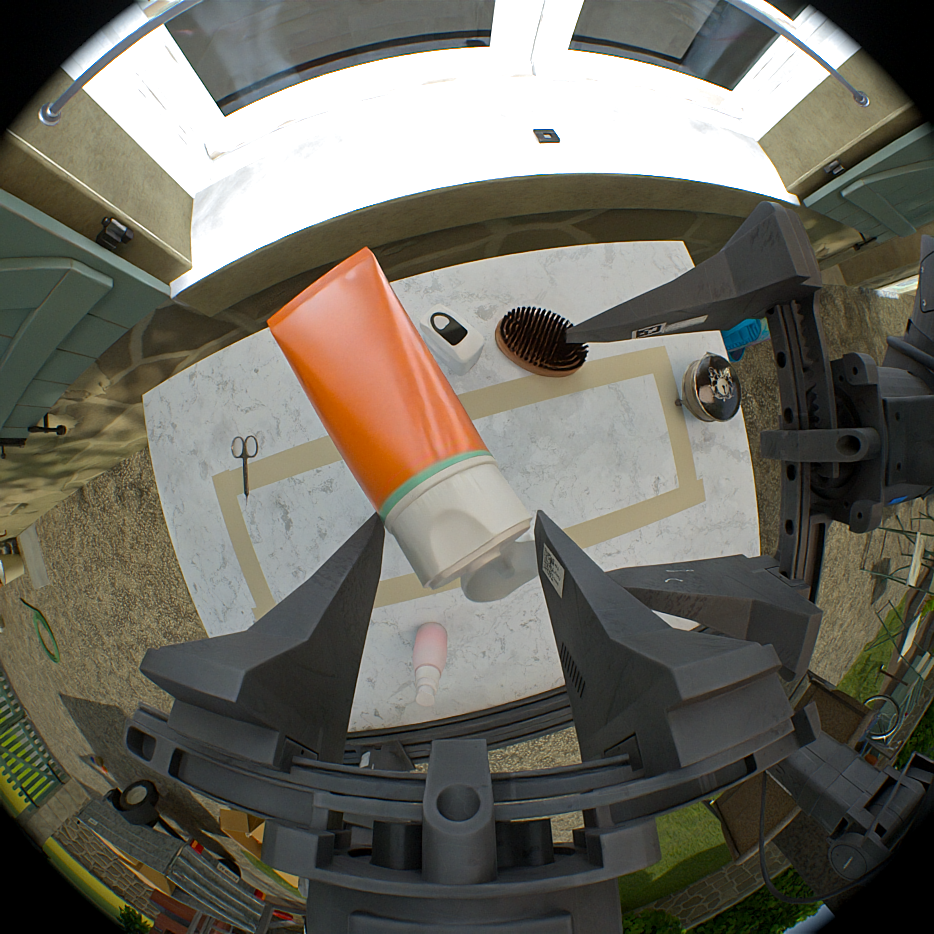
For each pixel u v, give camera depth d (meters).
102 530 1.151
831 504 0.081
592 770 0.051
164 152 0.265
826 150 0.263
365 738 0.380
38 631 1.104
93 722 1.175
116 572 1.166
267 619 0.068
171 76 0.137
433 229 0.541
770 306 0.083
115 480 1.148
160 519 1.175
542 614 0.403
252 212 0.407
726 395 0.340
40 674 1.115
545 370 0.373
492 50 0.320
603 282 0.387
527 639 0.404
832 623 1.423
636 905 1.609
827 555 1.378
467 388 0.385
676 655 0.050
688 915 1.138
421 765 1.294
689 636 0.058
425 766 1.295
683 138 0.431
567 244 0.787
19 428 0.323
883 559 1.453
